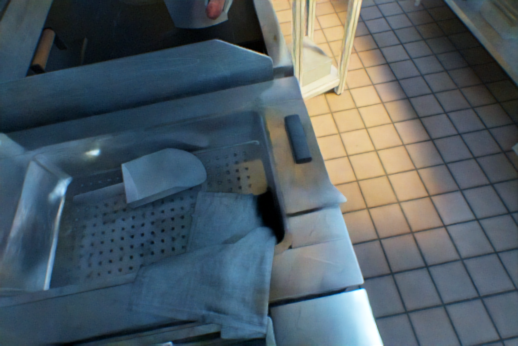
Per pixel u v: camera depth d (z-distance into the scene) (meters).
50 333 0.444
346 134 1.675
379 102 1.768
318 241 0.475
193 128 0.635
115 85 0.630
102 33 0.799
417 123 1.667
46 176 0.641
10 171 0.605
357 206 1.458
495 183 1.452
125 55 0.742
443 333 1.165
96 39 0.788
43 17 0.855
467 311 1.194
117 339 0.433
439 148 1.576
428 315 1.200
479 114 1.659
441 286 1.248
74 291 0.468
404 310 1.217
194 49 0.589
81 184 0.688
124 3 0.863
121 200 0.656
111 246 0.604
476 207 1.400
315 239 0.477
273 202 0.573
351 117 1.731
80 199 0.592
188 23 0.758
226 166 0.674
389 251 1.339
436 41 1.980
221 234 0.594
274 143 0.577
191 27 0.767
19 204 0.561
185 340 0.498
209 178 0.662
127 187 0.614
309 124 0.592
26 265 0.546
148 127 0.623
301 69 1.468
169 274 0.466
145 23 0.802
